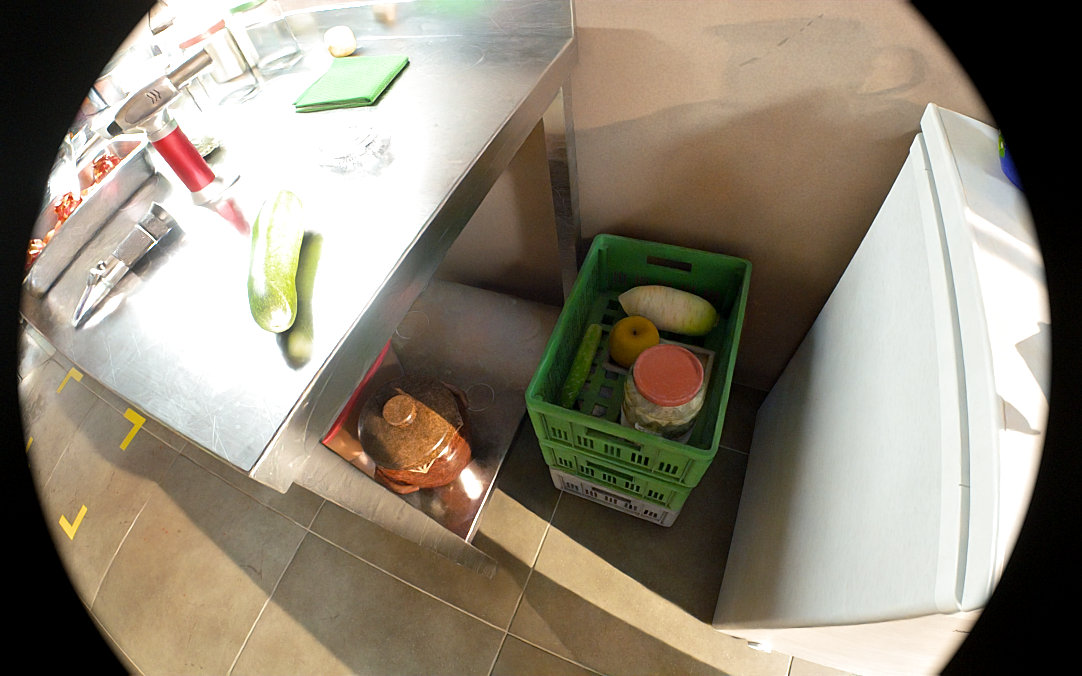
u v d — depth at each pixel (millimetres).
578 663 920
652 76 651
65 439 1445
